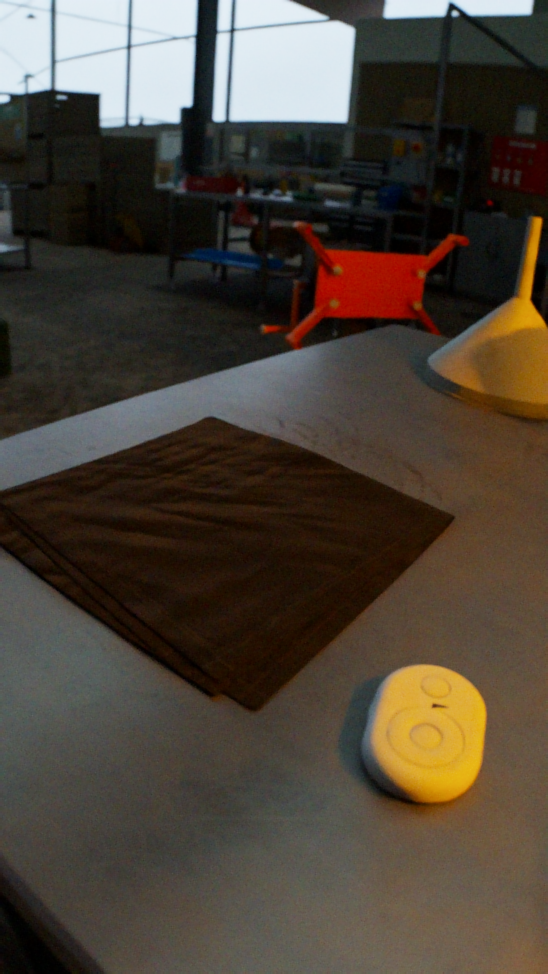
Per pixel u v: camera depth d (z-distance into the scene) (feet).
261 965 0.452
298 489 1.180
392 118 21.626
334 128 14.976
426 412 1.647
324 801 0.611
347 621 0.870
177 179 42.236
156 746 0.661
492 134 19.558
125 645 0.801
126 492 1.128
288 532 1.044
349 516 1.104
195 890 0.512
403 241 23.297
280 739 0.683
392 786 0.609
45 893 0.491
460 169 19.388
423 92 20.475
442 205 20.294
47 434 1.365
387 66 20.894
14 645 0.778
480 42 18.531
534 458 1.434
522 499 1.242
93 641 0.802
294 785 0.628
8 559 0.944
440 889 0.521
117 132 58.277
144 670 0.764
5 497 1.083
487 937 0.475
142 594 0.875
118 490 1.133
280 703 0.732
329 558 0.985
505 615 0.904
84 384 10.324
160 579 0.909
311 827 0.582
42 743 0.646
